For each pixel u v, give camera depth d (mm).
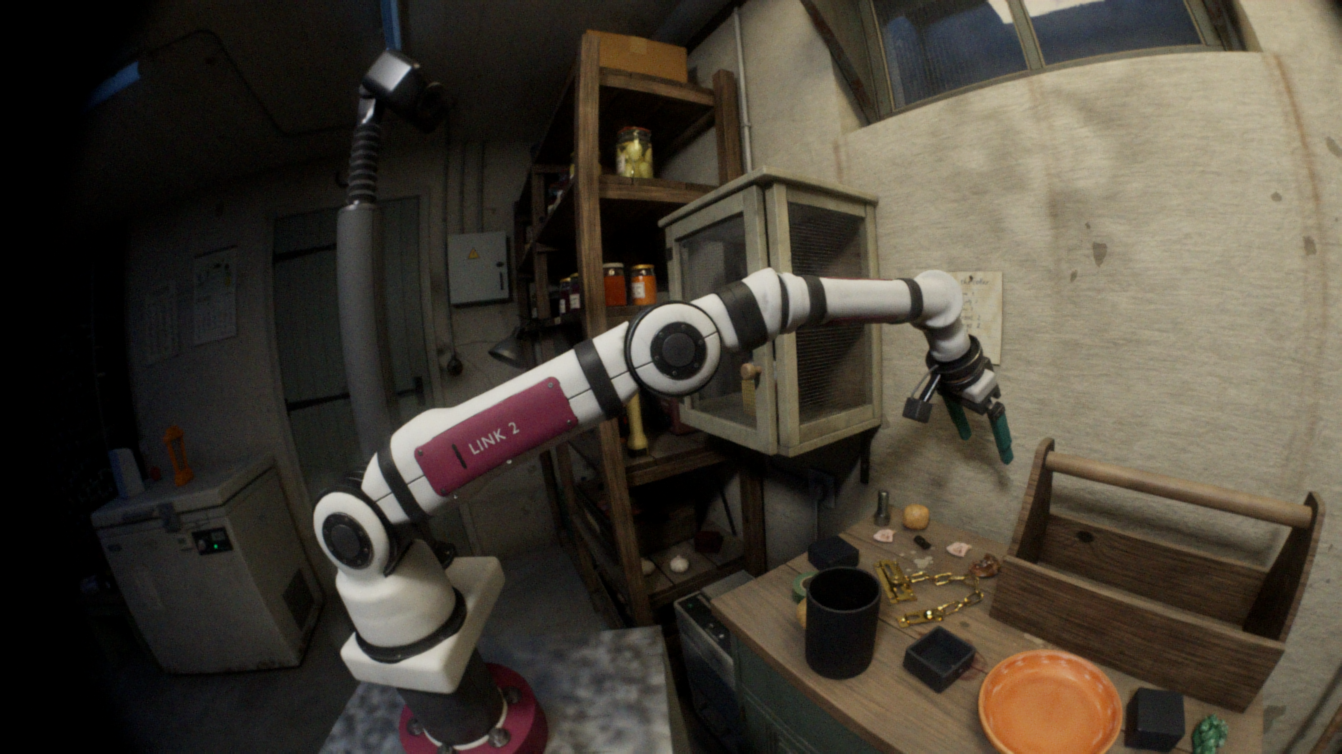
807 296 321
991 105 475
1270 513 165
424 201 1536
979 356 404
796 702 434
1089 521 428
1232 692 130
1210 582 256
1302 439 178
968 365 402
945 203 594
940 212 606
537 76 1231
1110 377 429
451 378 1767
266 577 830
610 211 1051
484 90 1215
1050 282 482
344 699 794
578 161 736
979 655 363
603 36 817
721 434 767
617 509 884
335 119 943
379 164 1355
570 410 272
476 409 253
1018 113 445
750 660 512
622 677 420
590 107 723
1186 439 338
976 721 278
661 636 498
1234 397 272
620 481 882
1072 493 492
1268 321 216
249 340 1055
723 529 1345
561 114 919
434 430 239
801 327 343
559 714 352
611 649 469
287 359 1212
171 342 698
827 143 764
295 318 1219
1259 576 191
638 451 981
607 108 949
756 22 831
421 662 218
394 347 1570
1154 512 379
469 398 1835
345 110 927
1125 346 404
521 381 266
